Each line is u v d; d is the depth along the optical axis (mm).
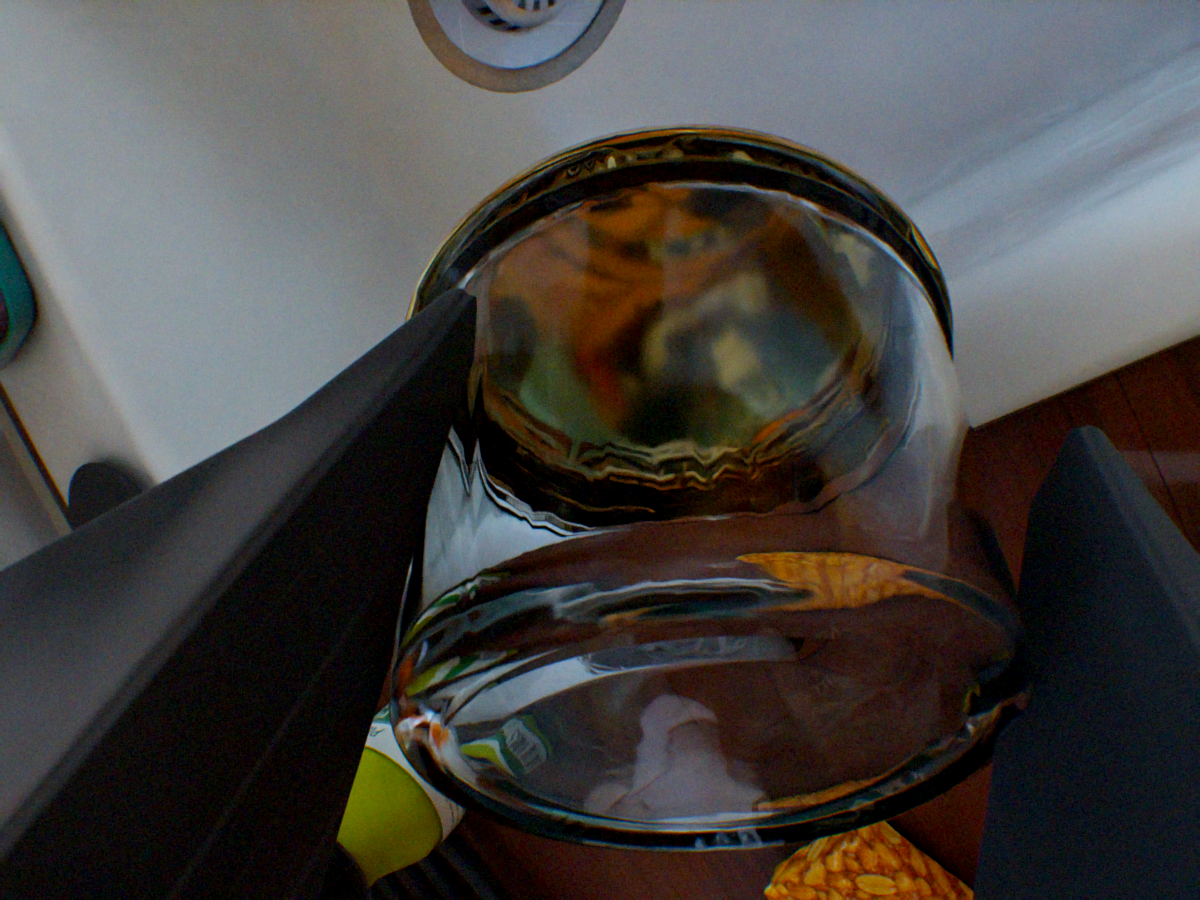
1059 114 247
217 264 350
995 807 72
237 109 389
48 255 298
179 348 323
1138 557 59
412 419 72
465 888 312
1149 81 209
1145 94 195
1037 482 152
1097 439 72
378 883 313
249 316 353
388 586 77
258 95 402
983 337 140
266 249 372
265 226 376
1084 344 131
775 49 322
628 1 345
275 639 56
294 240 386
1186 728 50
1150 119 165
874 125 312
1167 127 150
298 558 57
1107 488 66
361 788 208
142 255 325
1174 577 56
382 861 203
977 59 284
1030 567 77
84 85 331
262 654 54
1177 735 51
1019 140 253
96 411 309
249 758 56
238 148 381
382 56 419
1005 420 152
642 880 254
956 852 190
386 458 69
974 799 182
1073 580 68
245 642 52
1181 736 50
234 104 389
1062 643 68
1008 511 157
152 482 303
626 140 96
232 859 56
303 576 58
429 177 429
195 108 371
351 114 430
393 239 428
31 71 315
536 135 391
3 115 300
